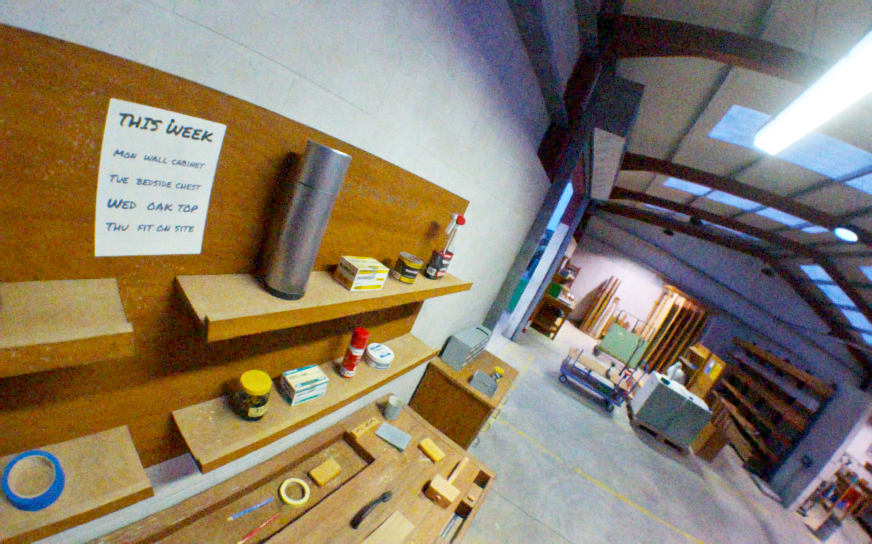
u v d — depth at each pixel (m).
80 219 0.267
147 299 0.395
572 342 7.410
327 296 0.621
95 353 0.230
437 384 1.922
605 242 9.452
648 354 7.728
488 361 2.271
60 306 0.237
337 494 0.905
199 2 0.272
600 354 7.479
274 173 0.501
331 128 0.574
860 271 3.521
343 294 0.664
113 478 0.325
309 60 0.455
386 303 0.731
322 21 0.429
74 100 0.205
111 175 0.282
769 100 1.957
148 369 0.436
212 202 0.429
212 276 0.481
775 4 0.999
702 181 4.085
